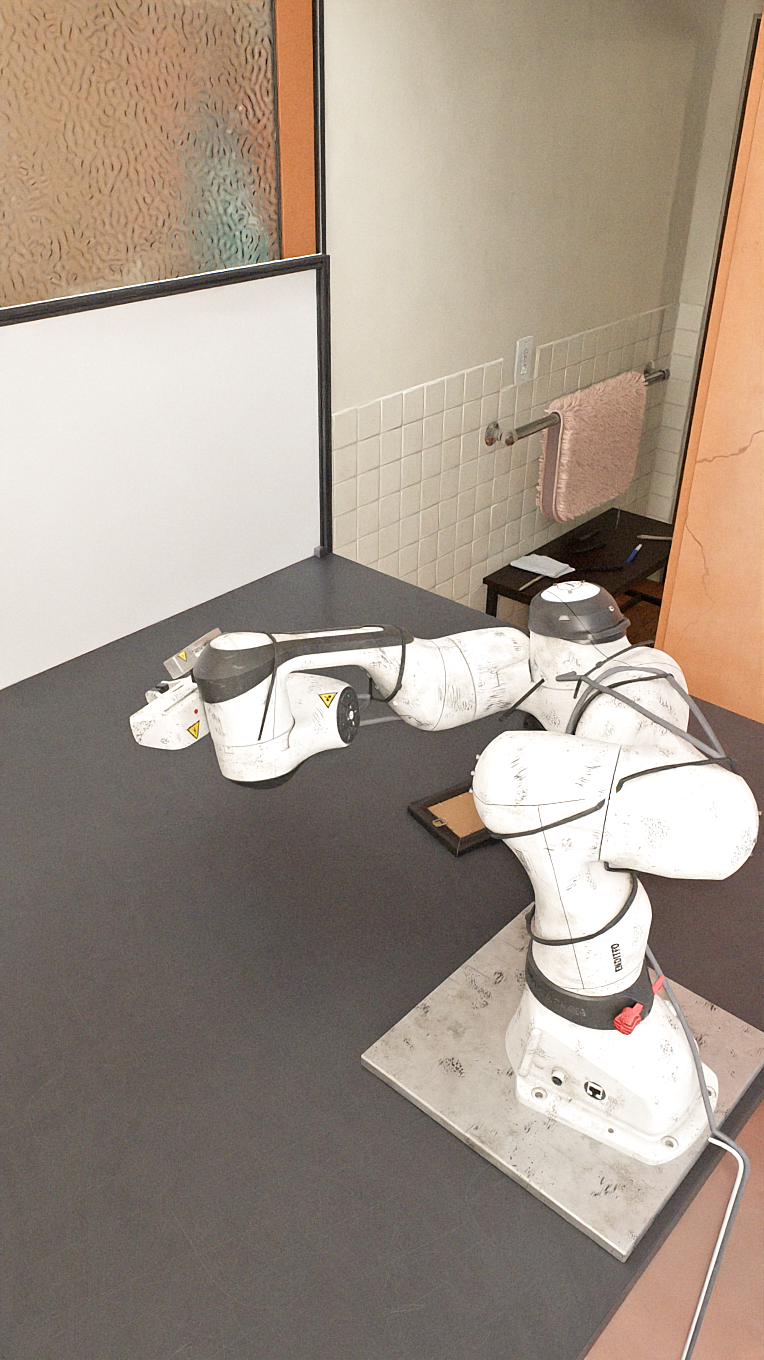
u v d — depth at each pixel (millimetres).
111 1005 1213
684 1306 1679
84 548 1817
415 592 2125
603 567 3163
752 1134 1945
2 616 1742
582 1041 1048
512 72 2449
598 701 1076
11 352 1589
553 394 3065
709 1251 1756
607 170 2888
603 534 3398
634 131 2921
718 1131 1049
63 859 1426
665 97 2981
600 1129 1055
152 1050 1160
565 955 1019
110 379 1735
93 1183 1025
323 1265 960
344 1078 1132
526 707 1296
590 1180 1018
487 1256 969
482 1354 897
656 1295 1694
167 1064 1144
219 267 1961
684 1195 1022
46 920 1327
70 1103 1101
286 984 1243
